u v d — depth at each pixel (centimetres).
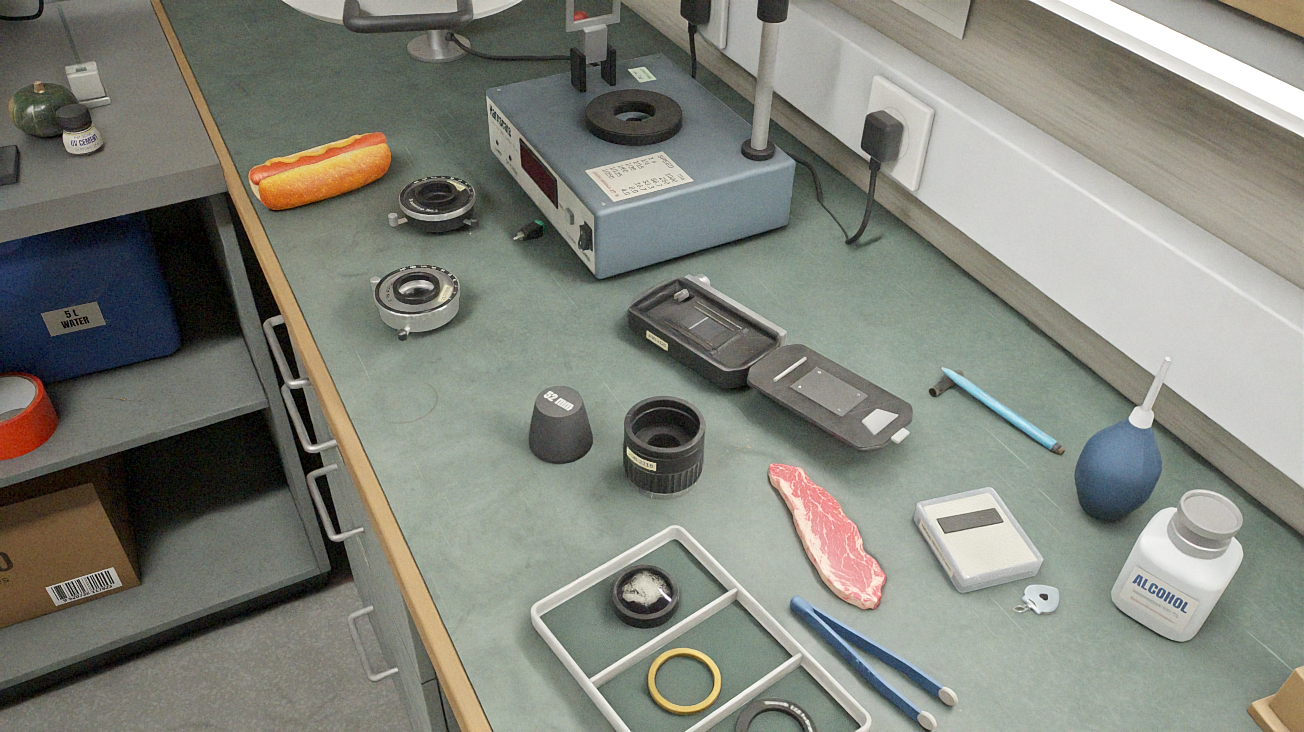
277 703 161.3
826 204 112.4
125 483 177.6
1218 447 83.3
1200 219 78.6
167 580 165.2
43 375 145.1
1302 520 78.5
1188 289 75.9
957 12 94.0
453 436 84.6
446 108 127.0
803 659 68.3
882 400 83.4
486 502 79.3
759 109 99.5
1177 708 67.2
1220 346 74.9
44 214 110.4
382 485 80.4
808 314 97.7
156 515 175.2
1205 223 78.4
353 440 83.9
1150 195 82.0
